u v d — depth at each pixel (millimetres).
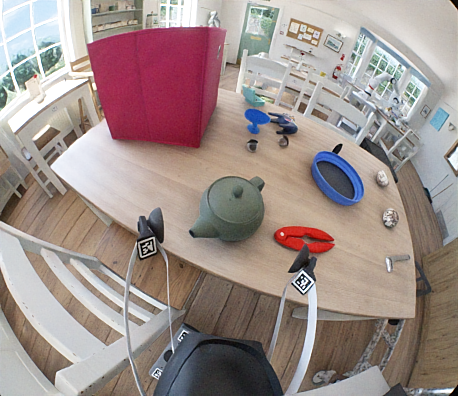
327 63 2958
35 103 611
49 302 114
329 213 346
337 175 423
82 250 843
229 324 767
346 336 707
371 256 292
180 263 520
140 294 454
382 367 332
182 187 333
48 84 852
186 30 181
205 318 773
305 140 506
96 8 669
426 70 1195
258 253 277
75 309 614
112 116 331
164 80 263
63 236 853
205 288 874
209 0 2131
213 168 373
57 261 243
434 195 1873
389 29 1114
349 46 2271
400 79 2198
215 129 462
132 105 310
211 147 413
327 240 298
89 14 634
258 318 800
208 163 379
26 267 125
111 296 307
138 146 387
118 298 313
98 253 479
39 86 563
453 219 1160
